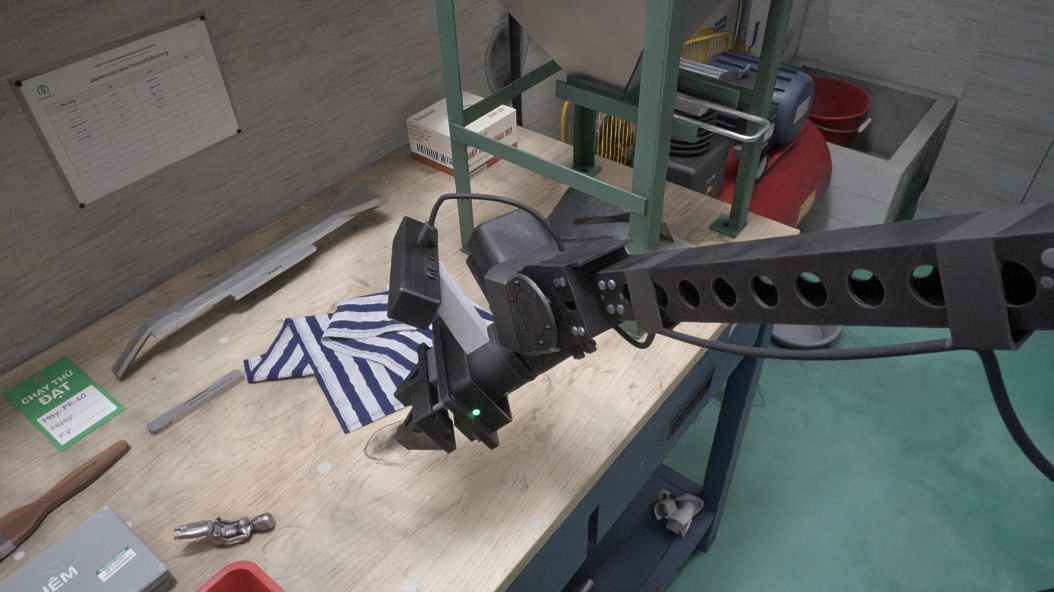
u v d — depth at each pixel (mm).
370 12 1033
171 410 763
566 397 772
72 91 767
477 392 559
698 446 1689
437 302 495
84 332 866
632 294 420
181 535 630
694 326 846
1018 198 1969
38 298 828
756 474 1628
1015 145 1904
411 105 1171
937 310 257
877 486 1597
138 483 705
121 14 776
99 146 812
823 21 2433
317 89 1014
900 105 2364
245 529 652
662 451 895
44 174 780
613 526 1366
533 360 569
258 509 680
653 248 760
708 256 369
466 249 956
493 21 1245
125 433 751
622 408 759
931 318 260
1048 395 1774
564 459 713
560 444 726
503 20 1264
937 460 1643
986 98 1888
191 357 831
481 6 1207
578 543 773
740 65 1661
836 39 2437
